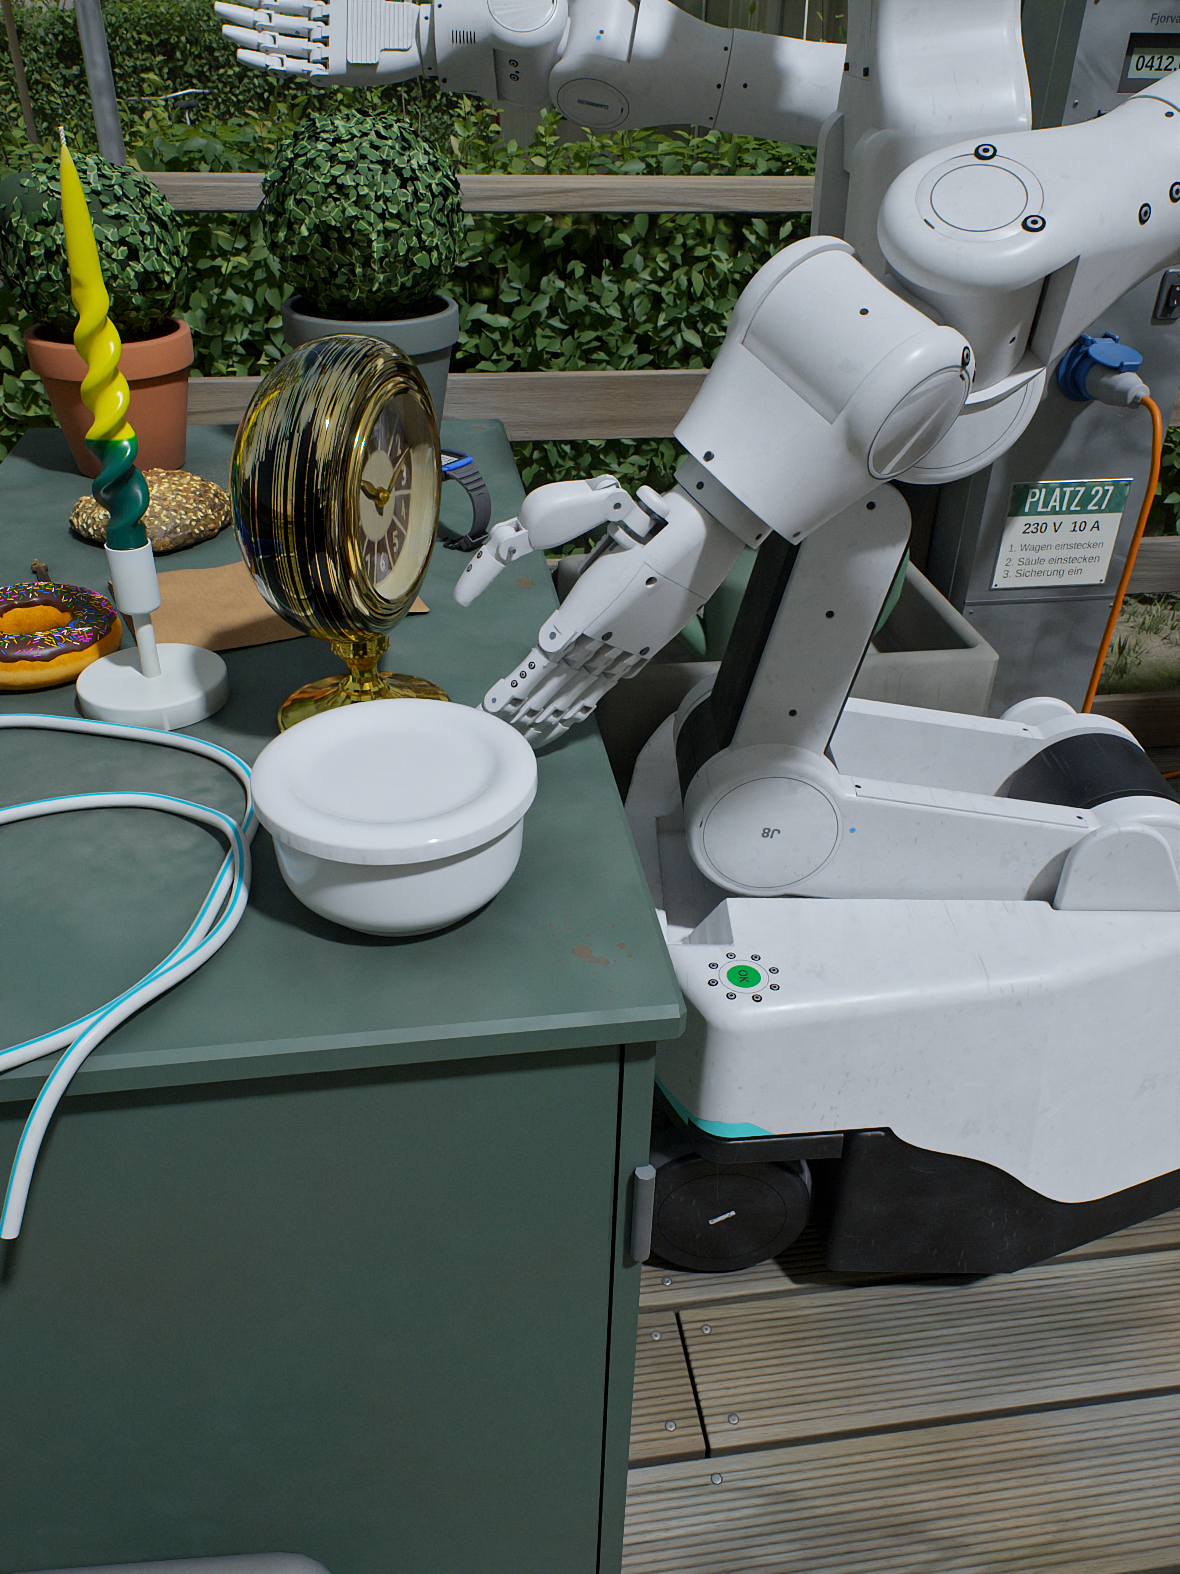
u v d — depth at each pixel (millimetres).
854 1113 1114
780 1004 1057
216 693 718
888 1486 1091
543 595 873
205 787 655
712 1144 1126
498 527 562
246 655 785
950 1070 1109
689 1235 1224
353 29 1089
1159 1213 1266
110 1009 493
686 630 1649
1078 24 1405
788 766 1115
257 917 564
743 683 1123
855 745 1296
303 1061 502
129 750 684
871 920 1152
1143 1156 1218
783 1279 1263
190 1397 627
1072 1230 1221
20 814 620
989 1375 1181
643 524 576
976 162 552
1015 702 1882
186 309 3012
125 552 673
